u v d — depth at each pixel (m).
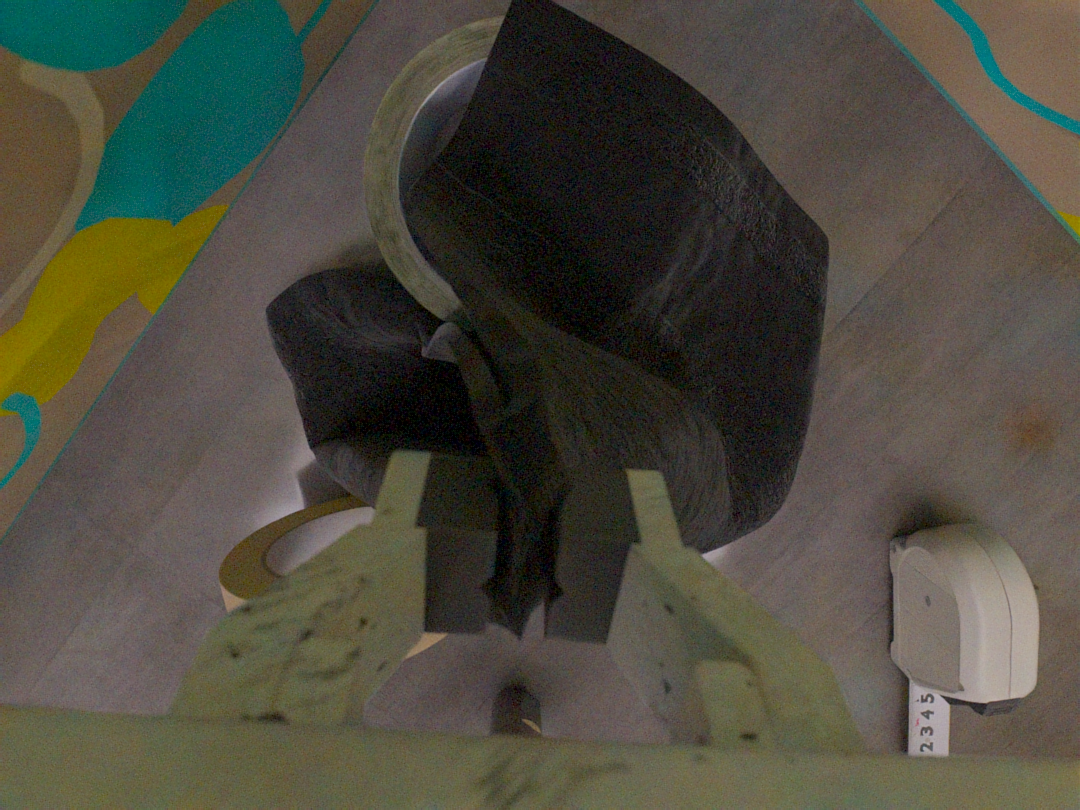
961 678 0.283
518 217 0.237
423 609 0.083
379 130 0.226
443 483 0.084
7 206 0.161
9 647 0.333
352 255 0.290
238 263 0.289
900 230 0.295
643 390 0.177
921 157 0.287
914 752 0.354
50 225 0.181
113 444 0.308
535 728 0.326
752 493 0.288
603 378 0.161
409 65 0.221
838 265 0.298
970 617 0.276
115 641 0.334
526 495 0.078
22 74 0.137
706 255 0.253
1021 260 0.300
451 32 0.219
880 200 0.291
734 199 0.250
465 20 0.268
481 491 0.084
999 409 0.318
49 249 0.189
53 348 0.231
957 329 0.307
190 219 0.256
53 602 0.327
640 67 0.220
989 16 0.225
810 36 0.274
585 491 0.086
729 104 0.280
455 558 0.080
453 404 0.298
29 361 0.223
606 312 0.240
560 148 0.232
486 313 0.100
